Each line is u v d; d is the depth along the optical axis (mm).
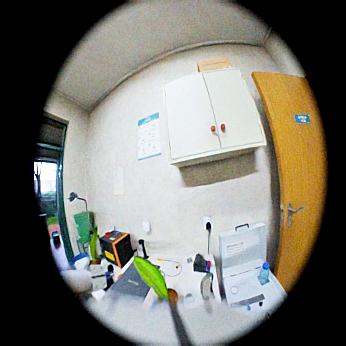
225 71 498
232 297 368
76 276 125
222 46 770
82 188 1108
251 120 454
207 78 525
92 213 1105
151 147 884
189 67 848
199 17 516
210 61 550
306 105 326
